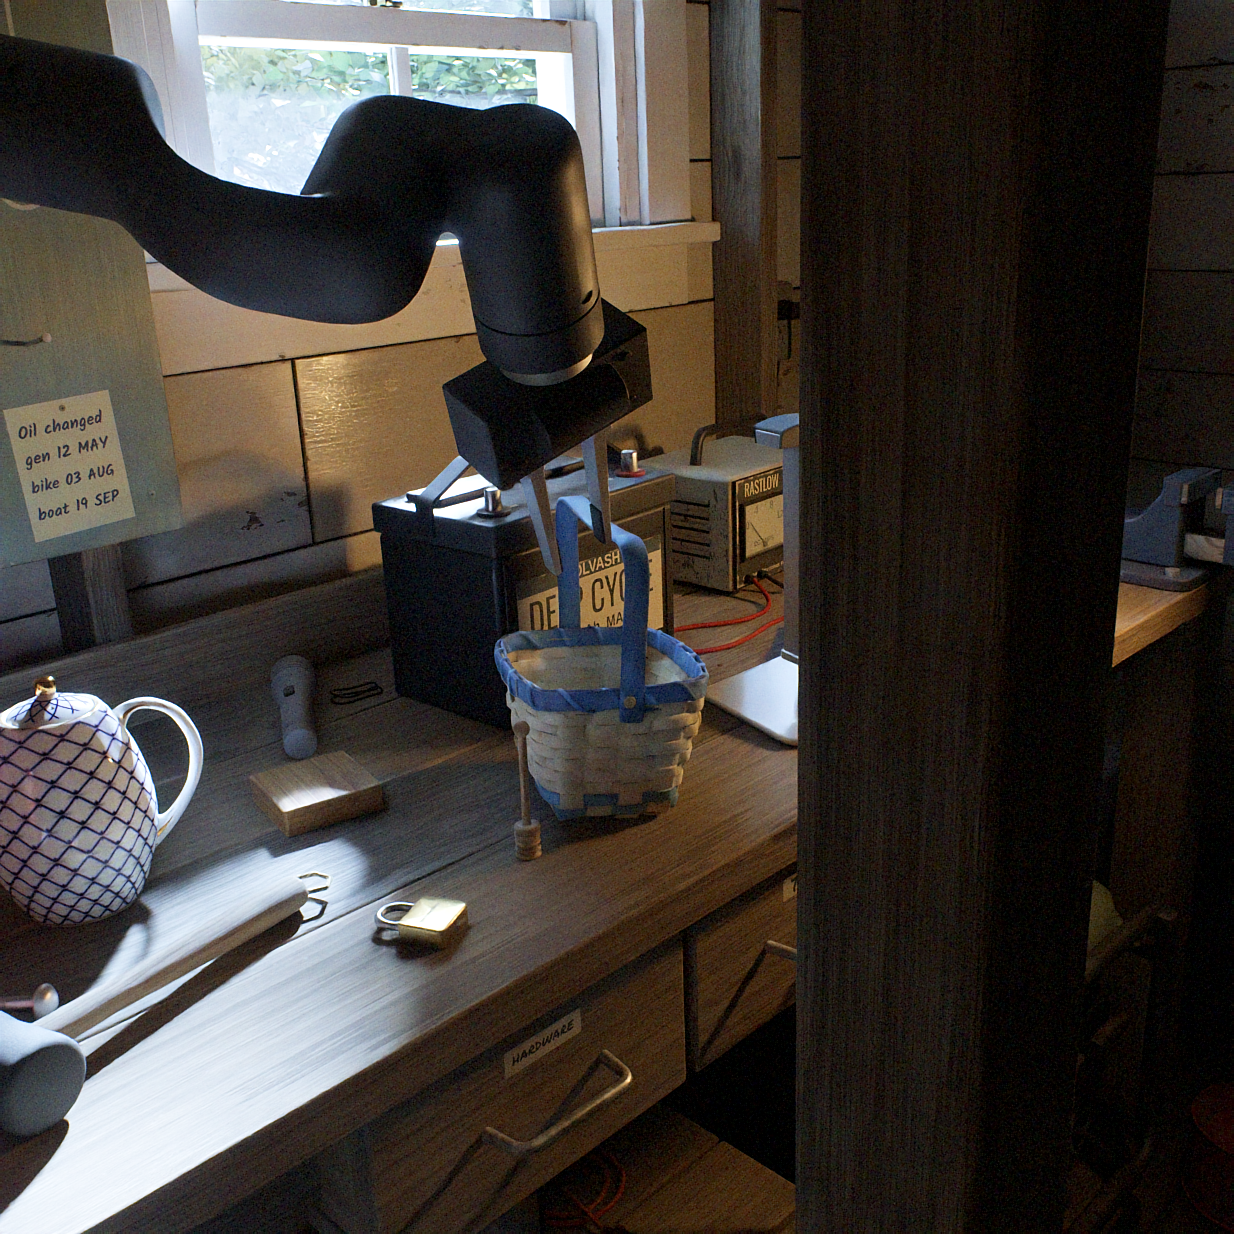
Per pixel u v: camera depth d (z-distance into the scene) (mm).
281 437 1434
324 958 867
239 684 1335
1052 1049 225
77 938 904
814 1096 235
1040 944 212
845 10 175
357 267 650
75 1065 722
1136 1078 1886
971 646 187
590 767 999
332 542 1510
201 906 938
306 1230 1513
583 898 927
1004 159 165
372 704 1293
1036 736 196
